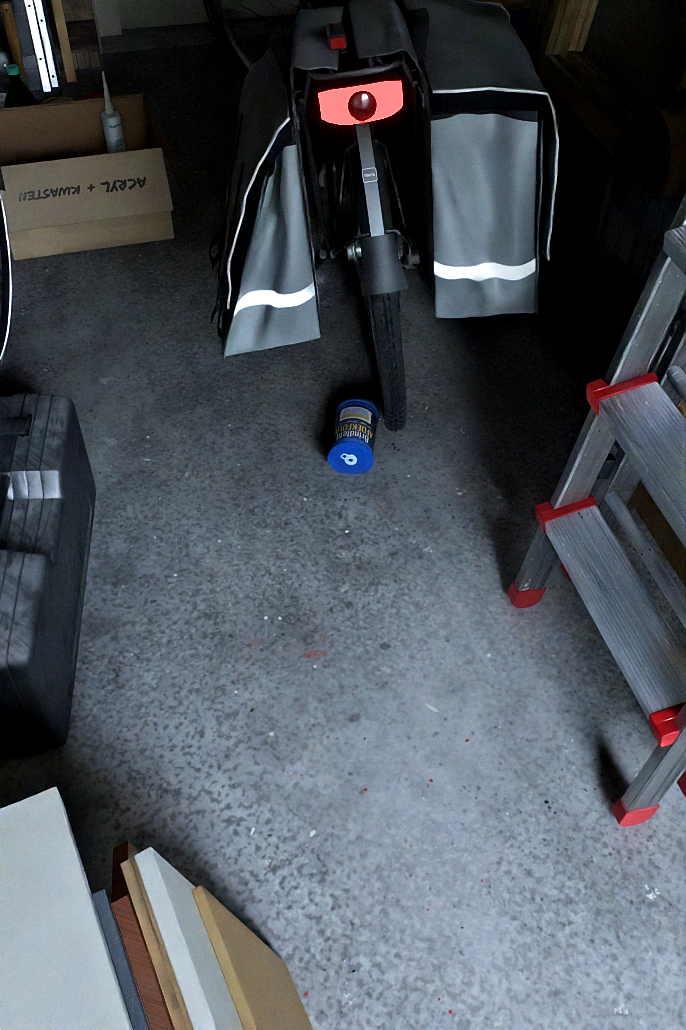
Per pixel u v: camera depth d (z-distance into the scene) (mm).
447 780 1451
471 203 1542
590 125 2437
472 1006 1239
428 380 2091
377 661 1595
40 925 833
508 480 1884
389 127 2703
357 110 1359
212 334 2196
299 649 1610
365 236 1455
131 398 2042
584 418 2010
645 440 1241
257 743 1490
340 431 1869
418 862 1365
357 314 2253
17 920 835
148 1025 827
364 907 1322
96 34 3075
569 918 1315
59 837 886
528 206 1527
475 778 1453
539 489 1868
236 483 1873
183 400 2039
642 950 1287
